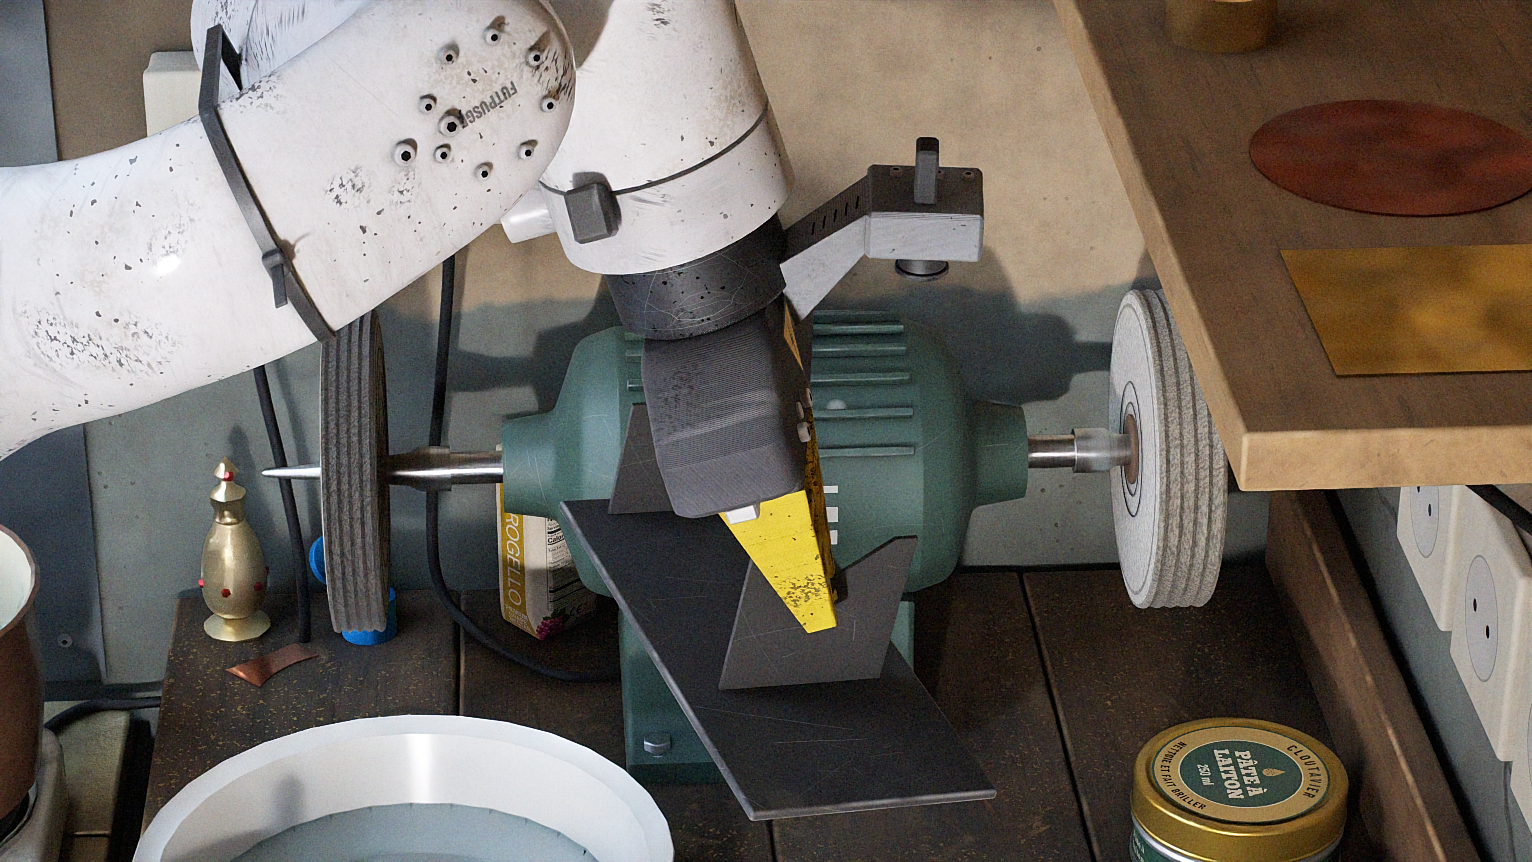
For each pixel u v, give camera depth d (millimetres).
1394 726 1647
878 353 1691
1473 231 1189
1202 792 1644
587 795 1607
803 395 1121
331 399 1653
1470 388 1088
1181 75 1308
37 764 1704
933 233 1102
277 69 961
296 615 1867
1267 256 1170
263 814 1612
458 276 1822
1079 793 1727
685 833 1693
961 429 1687
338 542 1652
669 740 1728
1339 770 1660
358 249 974
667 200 1078
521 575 1831
